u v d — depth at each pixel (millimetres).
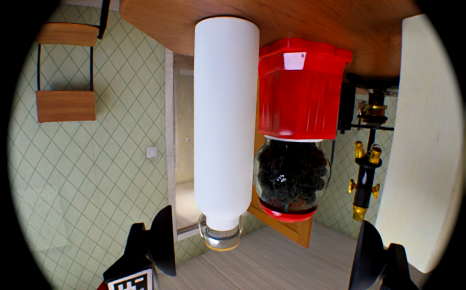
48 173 1231
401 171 164
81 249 1422
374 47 240
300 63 254
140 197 1682
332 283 1807
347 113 543
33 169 1164
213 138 209
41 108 1083
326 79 273
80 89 1289
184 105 4202
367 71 377
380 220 184
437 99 132
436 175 133
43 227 1232
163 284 1752
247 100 210
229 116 204
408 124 158
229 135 208
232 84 199
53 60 1146
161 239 99
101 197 1482
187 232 2019
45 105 1094
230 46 192
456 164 117
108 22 1317
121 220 1604
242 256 2203
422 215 143
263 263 2100
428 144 140
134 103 1540
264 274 1943
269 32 226
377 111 398
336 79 279
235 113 205
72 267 1384
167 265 98
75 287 1402
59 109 1154
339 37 222
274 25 205
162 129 1716
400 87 164
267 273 1957
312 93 270
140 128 1599
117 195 1559
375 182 2301
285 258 2182
